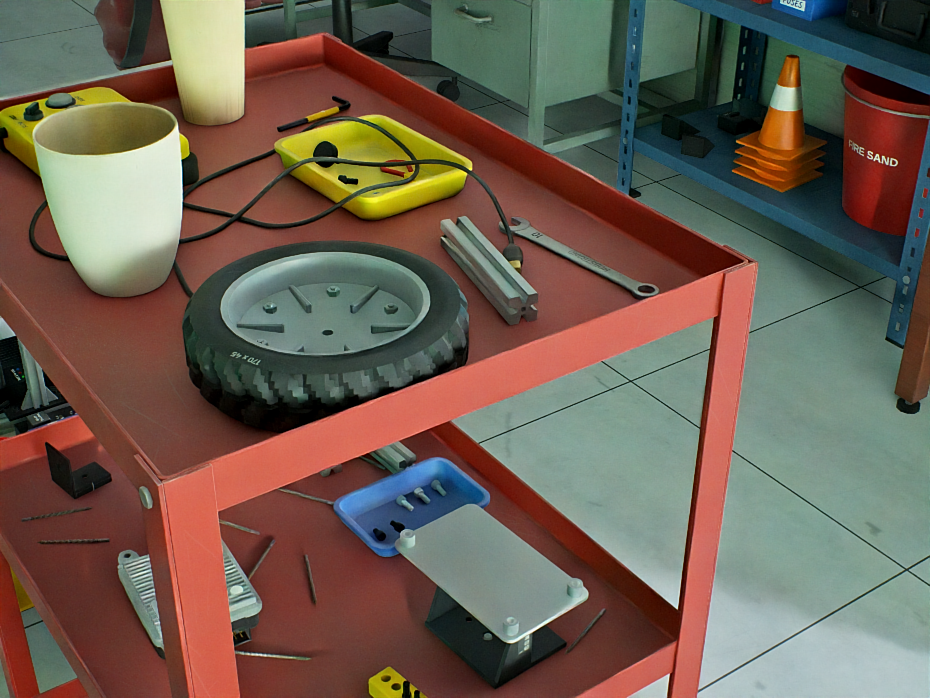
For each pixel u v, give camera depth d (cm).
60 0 414.3
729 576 186.2
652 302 81.5
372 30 390.7
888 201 240.9
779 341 240.9
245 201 99.7
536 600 98.6
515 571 101.4
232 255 92.2
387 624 107.2
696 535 95.8
